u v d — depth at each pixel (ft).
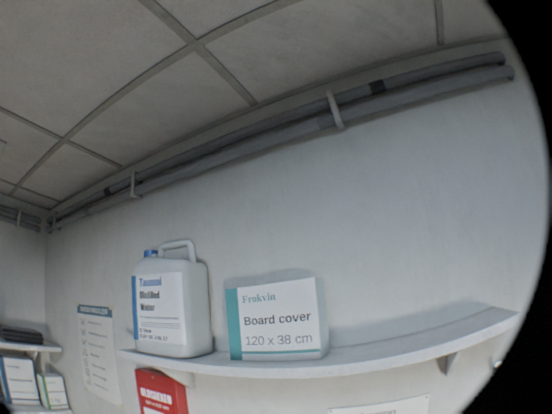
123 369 2.686
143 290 2.157
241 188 2.567
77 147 3.017
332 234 2.026
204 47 1.979
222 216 2.586
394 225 1.793
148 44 1.888
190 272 2.123
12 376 2.532
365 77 2.217
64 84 2.083
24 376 2.729
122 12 1.562
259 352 1.669
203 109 2.720
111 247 3.334
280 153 2.462
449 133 1.699
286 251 2.177
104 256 3.371
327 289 1.918
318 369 1.272
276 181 2.404
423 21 1.609
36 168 3.308
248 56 2.116
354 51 2.044
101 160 3.393
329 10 1.671
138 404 2.430
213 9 1.665
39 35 1.513
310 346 1.509
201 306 2.118
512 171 1.312
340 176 2.119
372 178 1.976
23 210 4.282
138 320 2.095
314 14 1.717
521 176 1.251
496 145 1.434
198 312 2.064
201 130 3.005
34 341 3.104
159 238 2.922
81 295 3.469
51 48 1.674
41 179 3.657
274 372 1.387
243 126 2.767
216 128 2.949
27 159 3.096
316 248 2.059
